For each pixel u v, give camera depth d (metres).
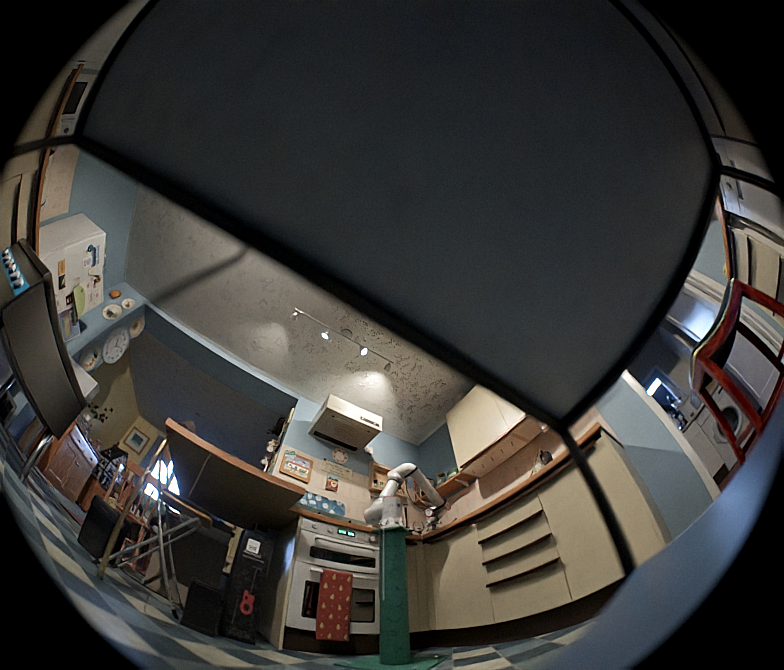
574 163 0.324
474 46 0.230
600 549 0.517
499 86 0.270
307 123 0.311
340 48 0.240
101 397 1.931
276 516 1.246
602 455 0.798
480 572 0.926
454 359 0.486
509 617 0.580
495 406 1.995
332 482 2.061
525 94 0.271
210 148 0.311
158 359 2.549
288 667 0.257
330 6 0.180
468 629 0.686
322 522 1.230
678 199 0.300
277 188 0.362
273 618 0.656
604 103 0.239
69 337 0.918
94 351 0.134
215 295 2.159
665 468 0.677
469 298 0.461
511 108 0.289
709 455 0.757
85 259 0.914
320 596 0.780
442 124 0.315
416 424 2.973
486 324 0.487
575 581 0.497
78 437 1.126
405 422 2.952
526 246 0.410
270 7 0.158
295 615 0.654
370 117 0.311
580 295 0.453
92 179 0.837
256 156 0.331
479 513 1.210
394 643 0.506
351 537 1.236
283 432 2.348
